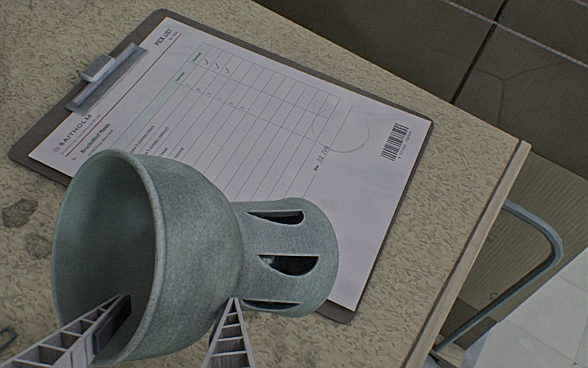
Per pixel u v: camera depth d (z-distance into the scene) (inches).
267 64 19.79
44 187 16.06
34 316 13.83
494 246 35.44
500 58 27.31
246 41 20.64
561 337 47.93
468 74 29.04
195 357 13.64
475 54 27.93
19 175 16.21
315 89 19.29
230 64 19.60
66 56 19.25
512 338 47.42
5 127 17.19
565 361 46.69
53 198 15.87
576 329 48.51
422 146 18.30
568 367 46.40
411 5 28.26
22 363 5.87
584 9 28.10
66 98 17.98
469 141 18.79
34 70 18.71
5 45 19.27
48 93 18.17
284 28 21.29
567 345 47.55
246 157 17.26
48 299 14.12
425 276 15.60
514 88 27.89
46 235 15.17
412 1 28.09
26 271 14.51
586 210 29.89
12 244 14.91
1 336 13.47
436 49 29.01
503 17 30.76
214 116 18.12
